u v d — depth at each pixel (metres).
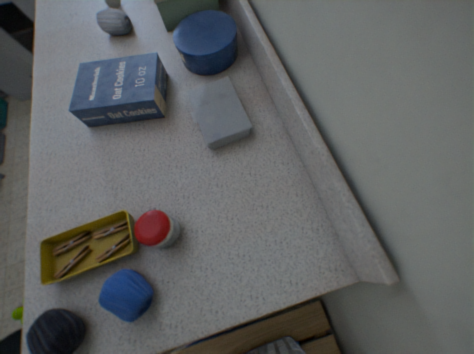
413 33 0.180
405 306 0.316
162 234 0.360
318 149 0.355
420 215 0.235
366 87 0.250
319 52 0.318
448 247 0.214
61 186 0.476
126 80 0.486
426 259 0.247
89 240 0.424
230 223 0.417
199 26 0.527
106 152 0.497
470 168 0.171
